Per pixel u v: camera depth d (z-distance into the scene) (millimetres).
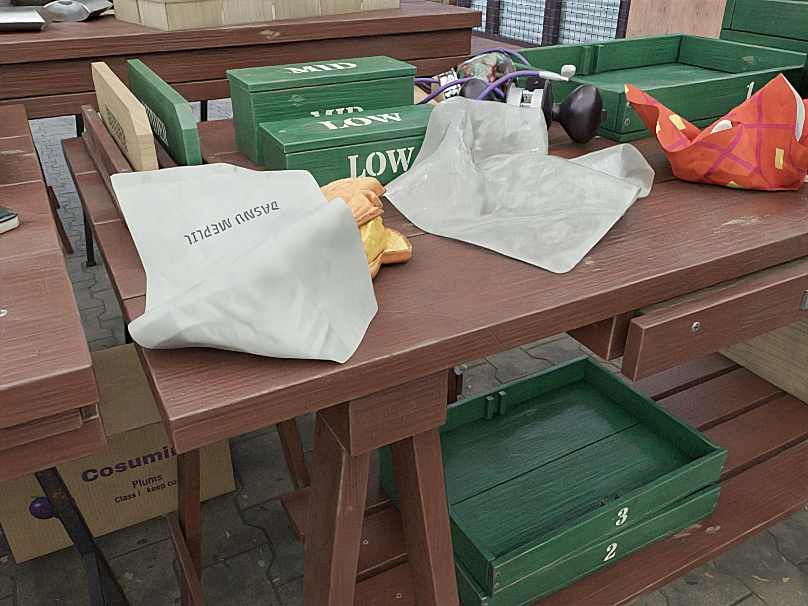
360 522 472
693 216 565
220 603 1170
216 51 836
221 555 1257
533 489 952
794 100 584
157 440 1262
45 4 941
